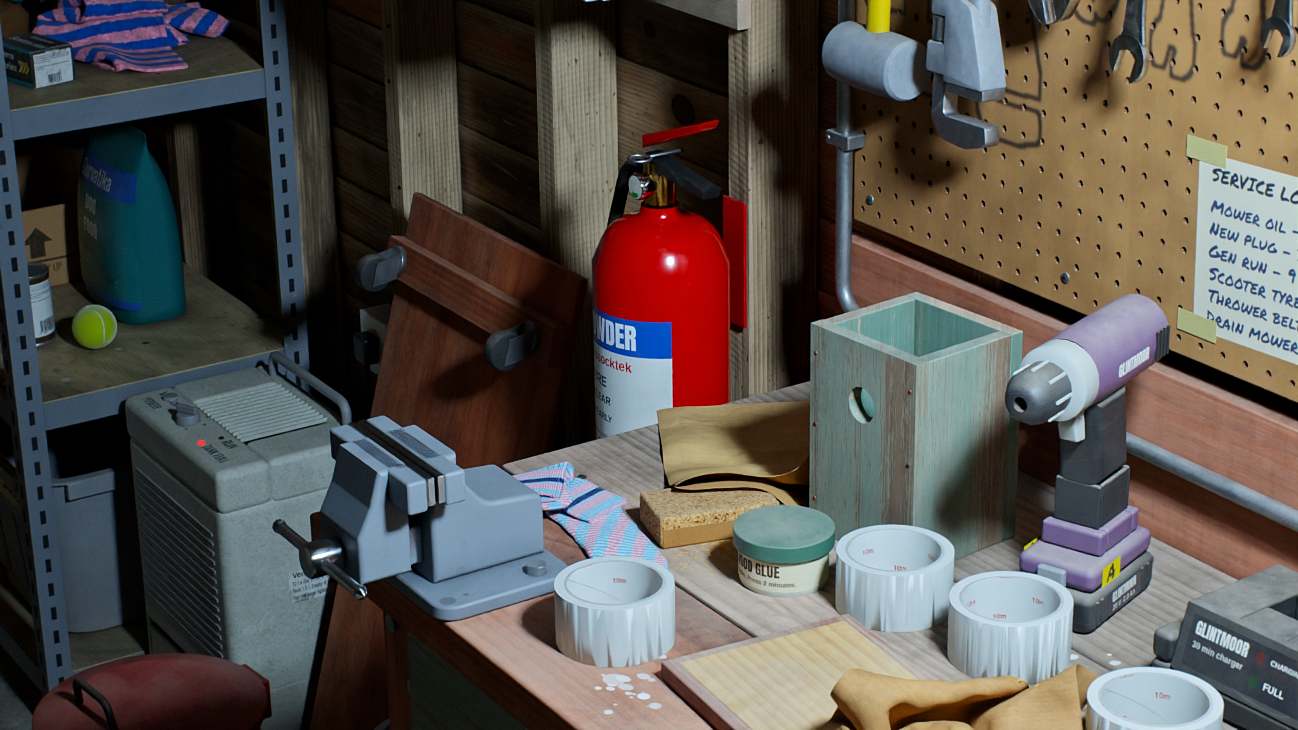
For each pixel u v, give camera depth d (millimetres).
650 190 2547
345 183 3702
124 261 3714
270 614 3352
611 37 2946
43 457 3499
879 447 2065
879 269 2402
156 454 3434
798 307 2693
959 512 2086
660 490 2174
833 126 2625
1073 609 1963
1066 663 1914
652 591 1988
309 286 3753
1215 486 2030
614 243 2555
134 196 3681
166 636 3652
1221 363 2022
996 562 2094
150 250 3716
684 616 2011
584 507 2188
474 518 2042
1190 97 1989
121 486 3648
